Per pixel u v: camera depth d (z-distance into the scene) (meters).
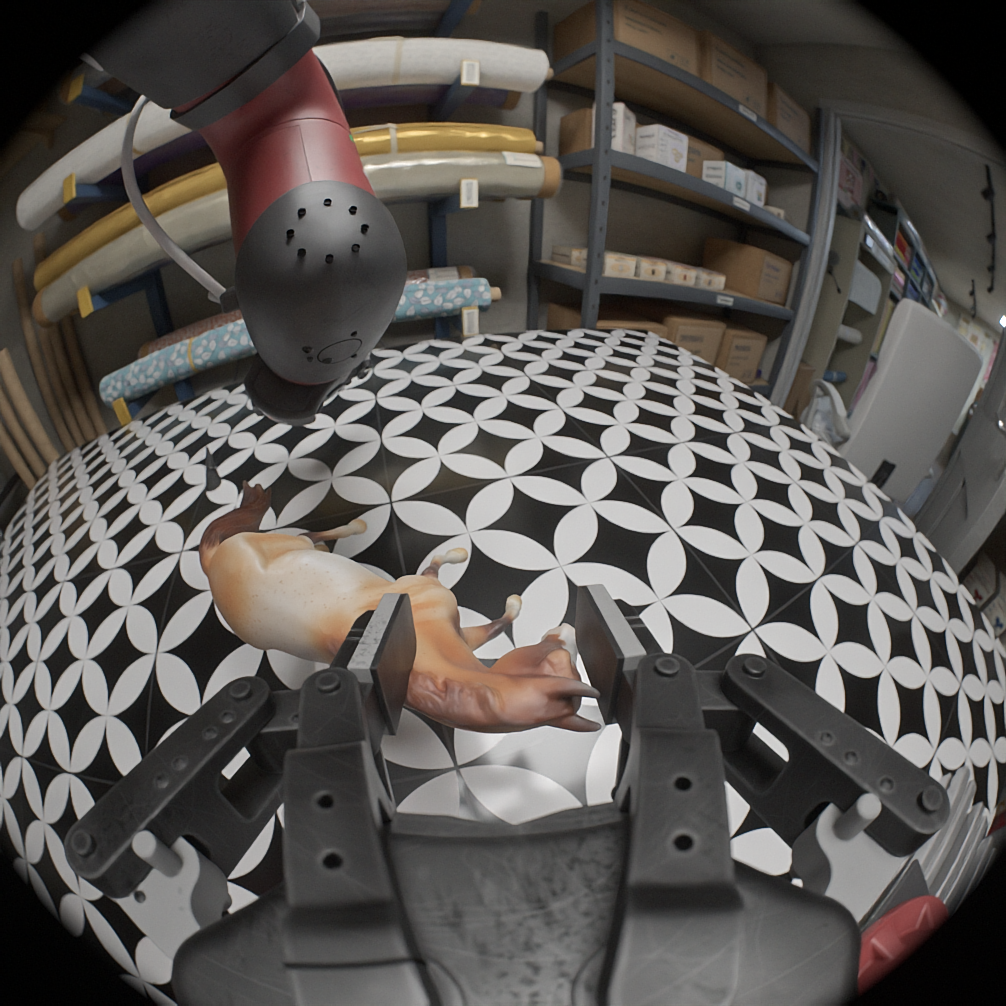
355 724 0.051
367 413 0.534
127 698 0.177
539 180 0.658
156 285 0.672
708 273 0.977
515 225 1.075
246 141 0.096
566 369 0.672
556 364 0.691
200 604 0.268
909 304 0.537
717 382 0.686
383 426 0.503
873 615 0.252
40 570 0.243
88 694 0.160
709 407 0.585
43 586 0.226
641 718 0.051
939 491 0.666
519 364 0.684
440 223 0.940
